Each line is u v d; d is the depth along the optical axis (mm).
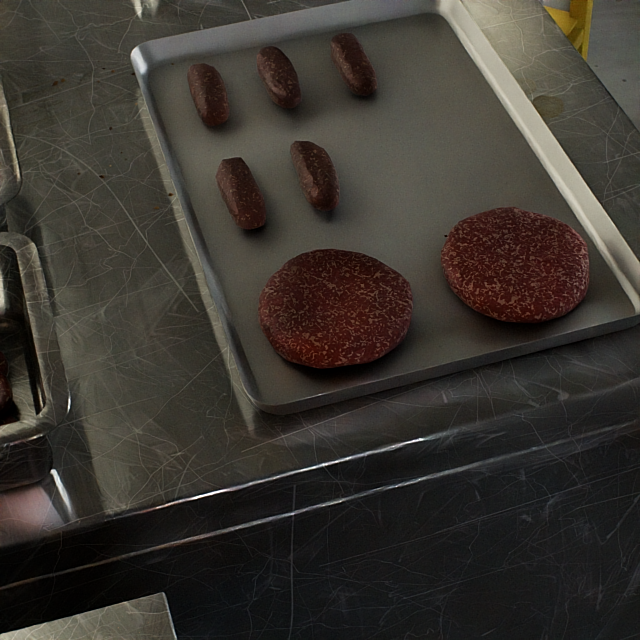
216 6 1136
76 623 701
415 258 910
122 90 1058
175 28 1115
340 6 1097
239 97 1043
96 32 1116
